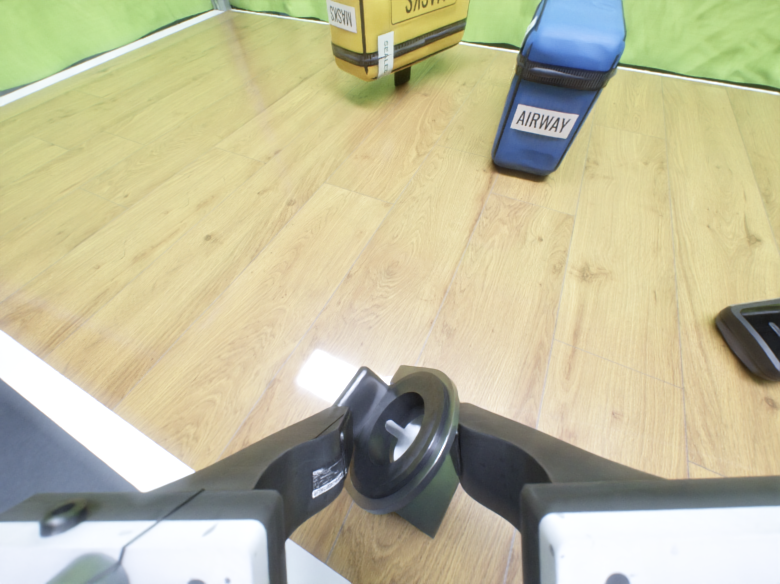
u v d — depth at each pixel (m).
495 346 0.196
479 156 0.314
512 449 0.073
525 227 0.256
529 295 0.218
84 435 0.173
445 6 0.340
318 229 0.259
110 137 0.351
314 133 0.346
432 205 0.273
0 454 0.872
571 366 0.188
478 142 0.329
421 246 0.246
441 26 0.356
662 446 0.162
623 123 0.346
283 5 0.601
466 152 0.319
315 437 0.081
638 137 0.329
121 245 0.253
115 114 0.382
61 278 0.235
